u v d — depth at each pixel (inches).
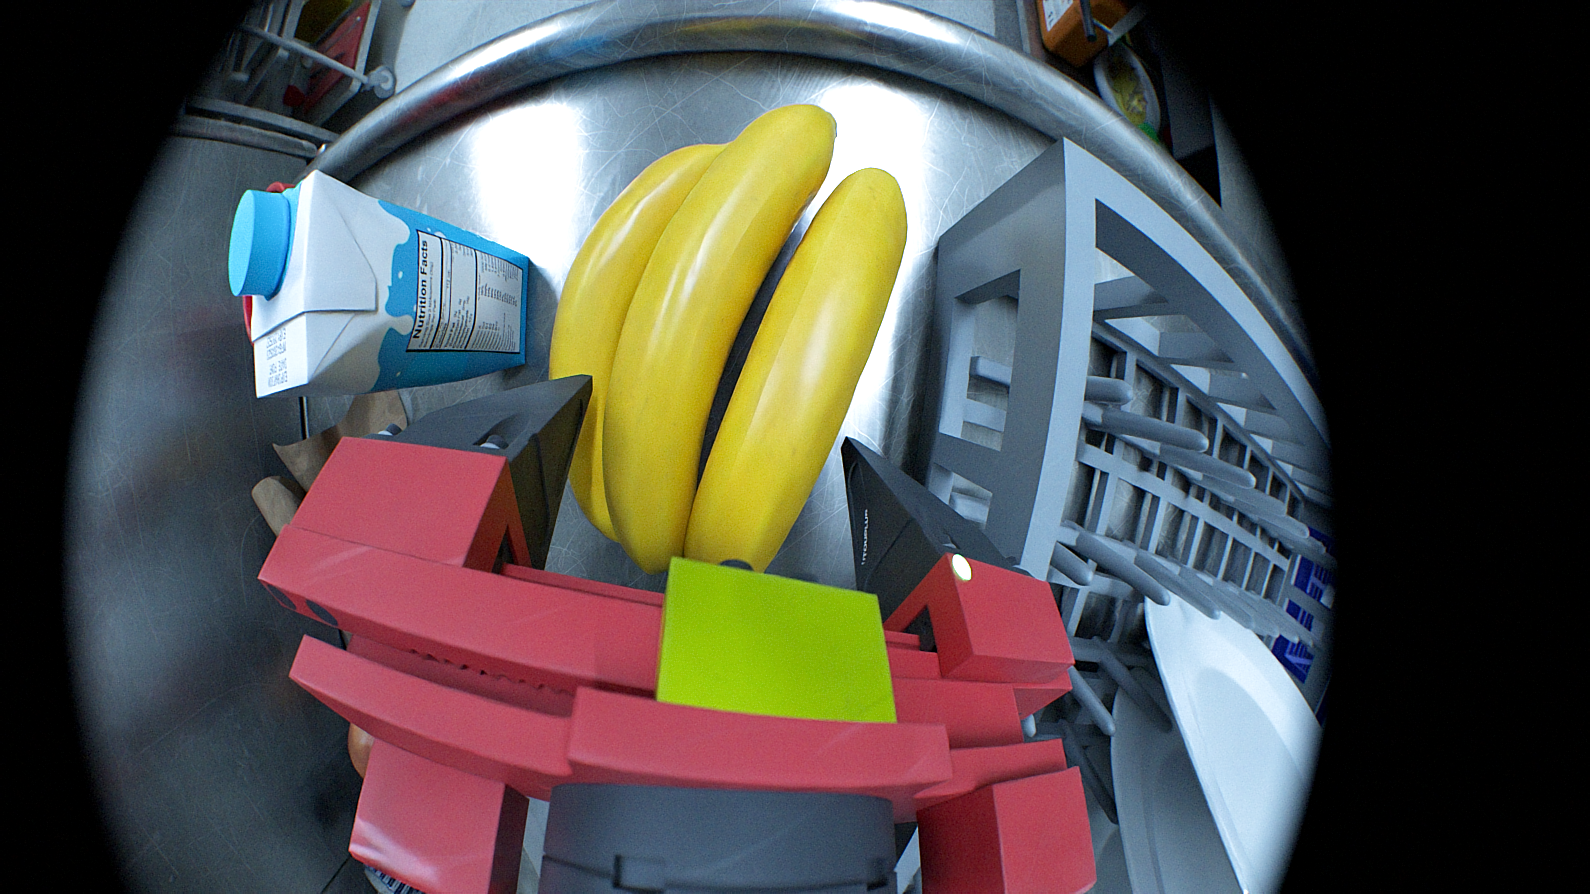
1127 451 5.59
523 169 6.43
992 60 3.28
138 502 3.53
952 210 5.30
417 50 28.41
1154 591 3.59
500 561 2.68
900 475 4.32
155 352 3.31
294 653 10.16
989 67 3.39
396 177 6.69
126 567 3.20
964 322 5.29
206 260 4.18
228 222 4.47
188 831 4.42
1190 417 4.66
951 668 2.61
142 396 3.17
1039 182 2.55
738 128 5.63
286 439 9.11
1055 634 2.69
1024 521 3.46
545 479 3.42
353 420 9.18
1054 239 2.53
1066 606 6.77
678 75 5.37
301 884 8.97
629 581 8.99
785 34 4.27
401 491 2.15
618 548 8.79
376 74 26.26
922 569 3.15
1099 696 6.90
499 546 2.54
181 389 4.53
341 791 12.14
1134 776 4.47
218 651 6.71
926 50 3.68
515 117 6.00
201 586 6.06
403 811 2.00
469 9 26.11
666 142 5.93
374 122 5.25
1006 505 3.85
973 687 2.65
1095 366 5.34
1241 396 2.77
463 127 6.15
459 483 2.27
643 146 6.01
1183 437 2.93
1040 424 3.17
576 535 8.89
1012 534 3.69
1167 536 5.71
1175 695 3.21
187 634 5.48
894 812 2.33
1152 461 5.40
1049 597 2.92
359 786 13.28
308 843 9.82
